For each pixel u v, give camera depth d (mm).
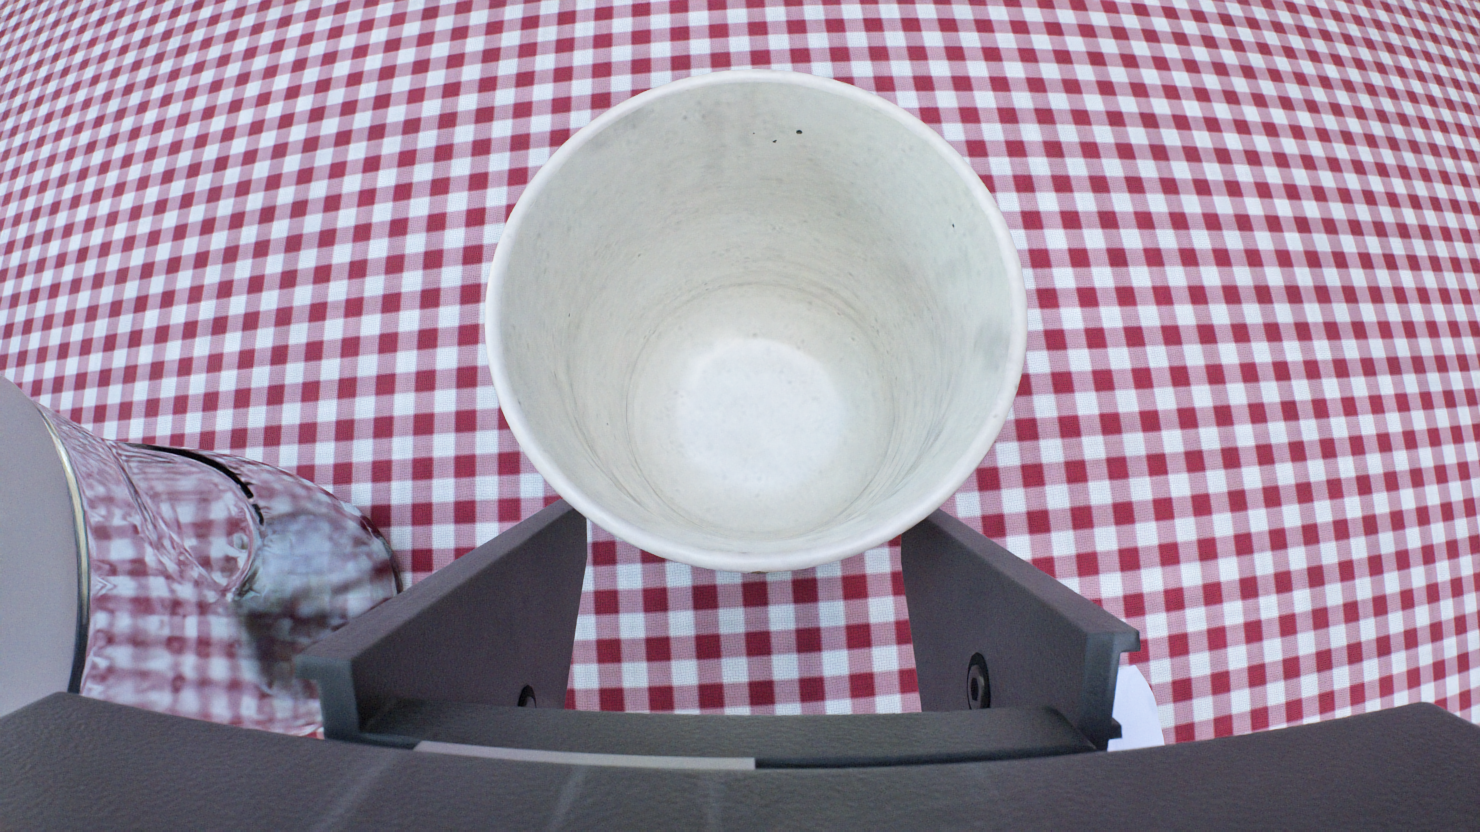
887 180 120
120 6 231
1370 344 191
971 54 212
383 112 211
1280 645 173
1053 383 189
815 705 173
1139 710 164
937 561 102
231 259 201
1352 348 191
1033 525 182
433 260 199
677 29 215
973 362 112
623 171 118
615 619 178
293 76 216
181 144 212
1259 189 202
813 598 179
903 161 114
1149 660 174
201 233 204
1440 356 190
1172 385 189
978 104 208
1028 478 184
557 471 97
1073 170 203
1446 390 188
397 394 191
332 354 194
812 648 176
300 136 210
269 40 220
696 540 100
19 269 204
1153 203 201
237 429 190
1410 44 219
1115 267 197
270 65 218
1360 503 181
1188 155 205
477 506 185
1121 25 216
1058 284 195
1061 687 59
